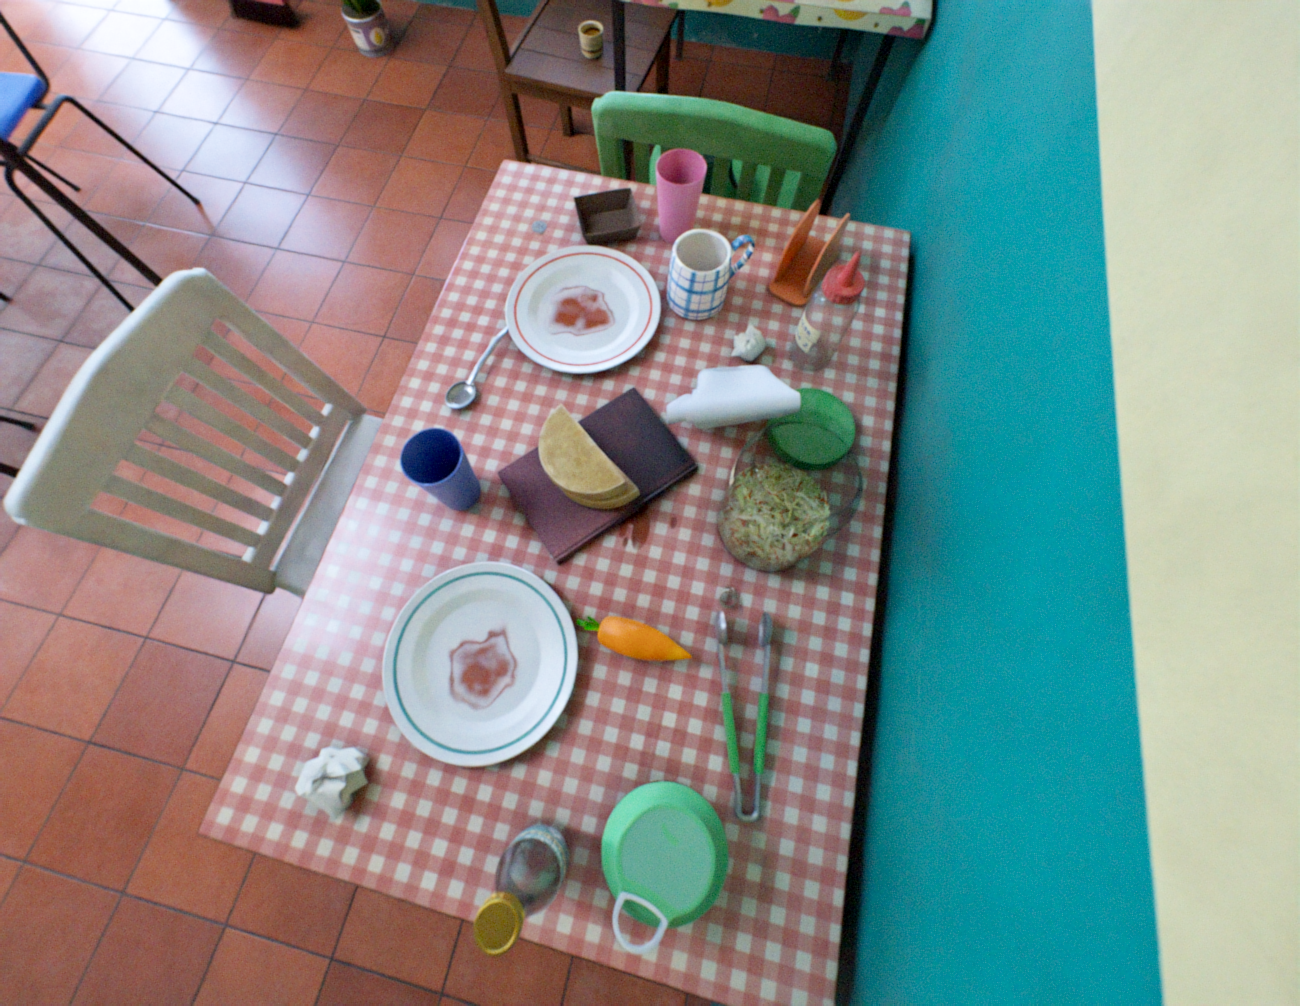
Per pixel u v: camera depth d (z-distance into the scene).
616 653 0.671
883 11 1.091
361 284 1.809
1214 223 0.343
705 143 0.937
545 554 0.715
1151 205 0.399
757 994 0.553
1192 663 0.295
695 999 1.147
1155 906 0.287
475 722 0.641
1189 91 0.389
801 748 0.631
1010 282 0.572
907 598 0.652
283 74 2.177
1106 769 0.332
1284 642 0.255
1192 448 0.322
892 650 0.661
